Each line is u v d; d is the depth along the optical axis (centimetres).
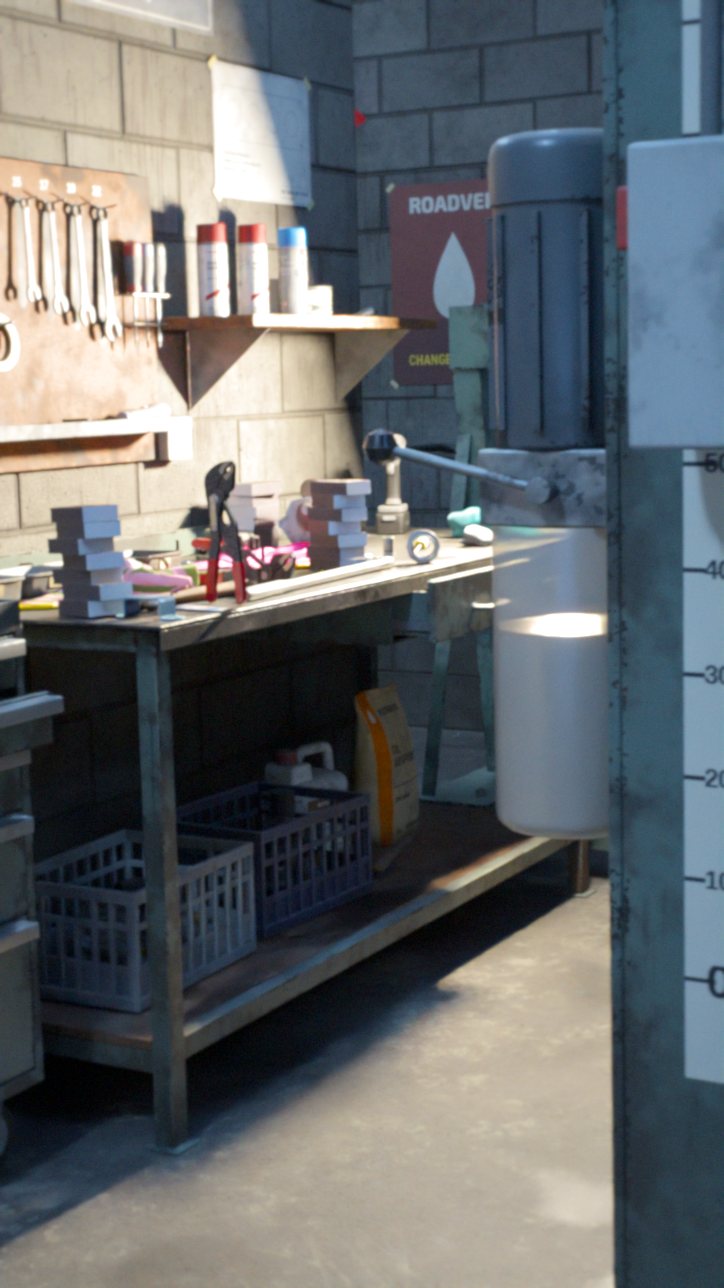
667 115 177.4
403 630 384.8
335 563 383.2
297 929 387.3
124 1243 291.0
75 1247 290.2
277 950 373.5
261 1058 368.2
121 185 403.3
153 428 399.9
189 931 350.8
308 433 477.1
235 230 444.8
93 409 398.4
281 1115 339.6
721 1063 187.0
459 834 463.4
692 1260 191.3
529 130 656.6
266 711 465.6
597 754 199.8
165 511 426.0
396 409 695.8
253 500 431.6
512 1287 274.0
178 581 344.2
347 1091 350.1
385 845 452.2
